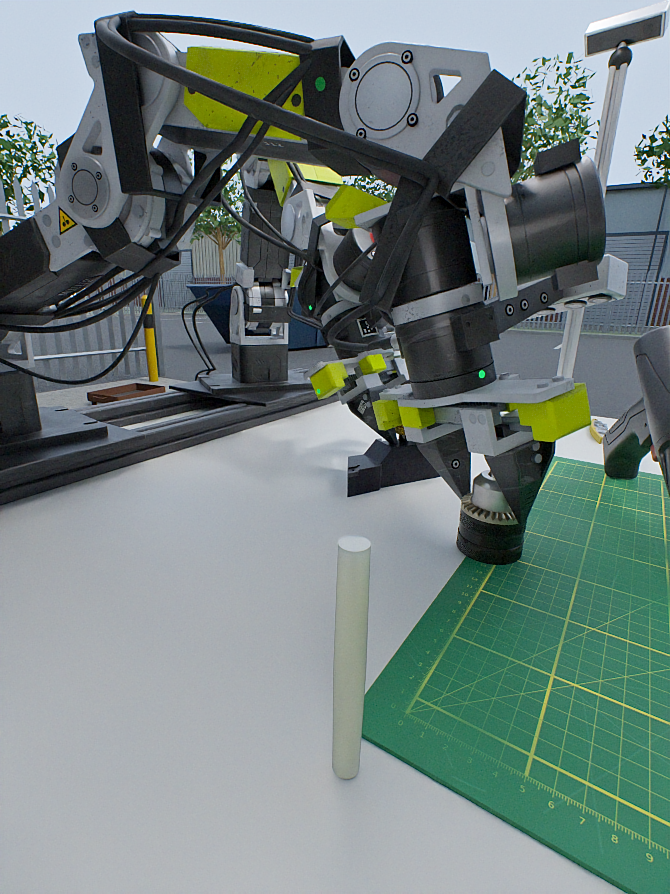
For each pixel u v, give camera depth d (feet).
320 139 0.662
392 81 0.757
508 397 0.801
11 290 1.161
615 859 0.498
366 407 1.479
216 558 1.065
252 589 0.956
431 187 0.750
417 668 0.750
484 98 0.721
